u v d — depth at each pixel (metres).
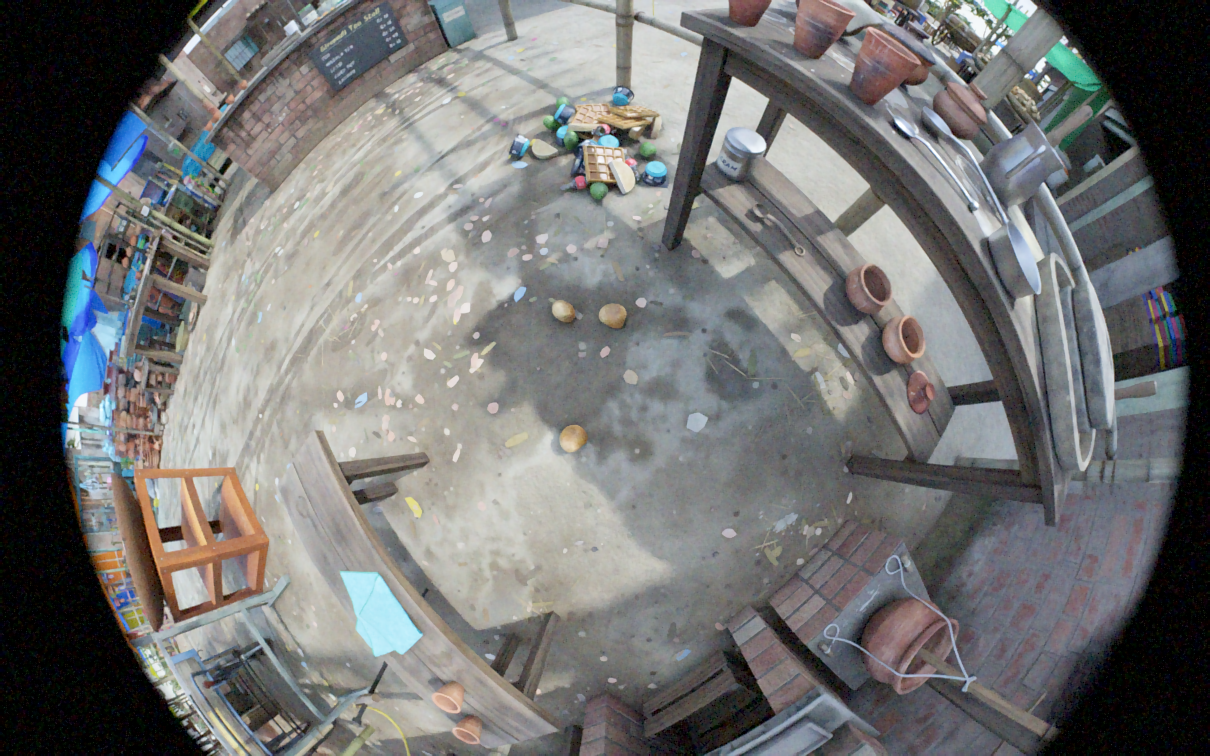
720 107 0.463
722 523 0.906
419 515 0.892
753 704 0.768
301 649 0.710
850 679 0.529
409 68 1.270
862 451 0.937
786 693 0.431
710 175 0.738
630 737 0.611
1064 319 0.157
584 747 0.532
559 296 1.008
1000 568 0.422
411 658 0.415
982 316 0.268
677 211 0.820
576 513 0.909
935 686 0.271
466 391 0.957
